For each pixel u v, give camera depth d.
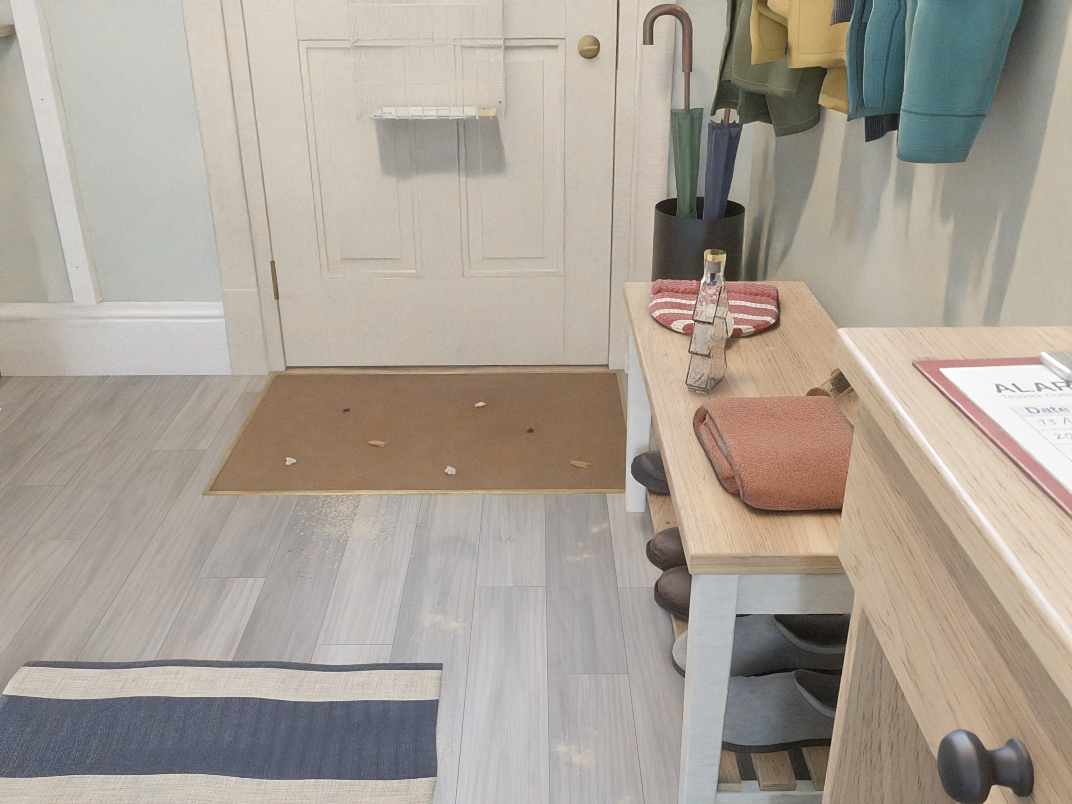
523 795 1.345
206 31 2.264
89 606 1.727
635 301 1.747
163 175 2.416
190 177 2.418
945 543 0.509
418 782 1.362
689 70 2.188
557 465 2.156
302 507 2.016
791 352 1.535
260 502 2.034
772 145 2.187
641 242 2.470
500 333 2.590
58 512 2.006
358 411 2.403
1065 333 0.630
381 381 2.560
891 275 1.457
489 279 2.529
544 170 2.425
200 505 2.026
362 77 2.329
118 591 1.766
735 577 1.075
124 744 1.429
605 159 2.400
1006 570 0.411
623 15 2.259
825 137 1.786
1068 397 0.536
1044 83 1.015
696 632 1.106
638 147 2.370
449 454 2.204
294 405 2.435
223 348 2.585
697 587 1.085
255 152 2.392
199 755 1.409
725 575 1.074
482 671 1.569
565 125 2.367
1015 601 0.403
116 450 2.242
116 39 2.285
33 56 2.263
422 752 1.411
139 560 1.852
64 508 2.019
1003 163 1.106
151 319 2.556
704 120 2.357
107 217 2.460
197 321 2.556
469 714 1.484
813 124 1.784
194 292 2.542
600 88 2.331
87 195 2.437
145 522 1.970
